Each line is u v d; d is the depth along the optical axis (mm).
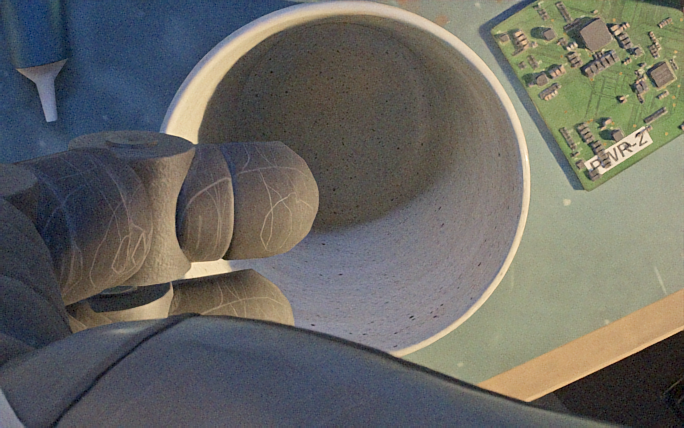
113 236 121
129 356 59
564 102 340
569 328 363
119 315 138
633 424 959
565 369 369
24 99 339
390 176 339
